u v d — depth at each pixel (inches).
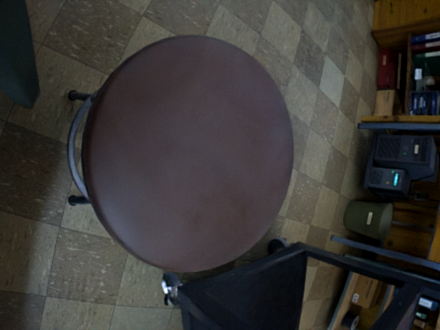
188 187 12.95
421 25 56.67
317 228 55.73
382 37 67.96
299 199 50.47
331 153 56.23
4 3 6.19
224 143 14.05
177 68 11.86
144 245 11.81
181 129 12.41
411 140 53.04
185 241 13.03
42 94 23.25
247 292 33.43
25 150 22.79
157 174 11.86
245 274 32.46
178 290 28.73
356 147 63.85
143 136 11.27
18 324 22.68
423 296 50.11
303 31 47.44
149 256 12.06
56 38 23.17
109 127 10.38
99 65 26.67
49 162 24.53
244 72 14.29
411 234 68.56
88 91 26.35
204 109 13.07
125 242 11.33
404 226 71.14
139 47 29.23
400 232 71.55
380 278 30.78
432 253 41.10
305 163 50.55
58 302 25.50
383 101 67.75
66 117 25.21
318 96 51.59
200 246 13.61
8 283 22.07
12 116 21.57
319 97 51.83
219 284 30.04
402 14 60.33
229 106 13.97
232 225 14.83
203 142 13.25
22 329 22.93
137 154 11.18
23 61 11.13
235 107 14.21
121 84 10.51
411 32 60.55
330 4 53.35
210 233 13.95
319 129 52.58
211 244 14.03
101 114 10.18
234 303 32.21
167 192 12.25
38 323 23.99
